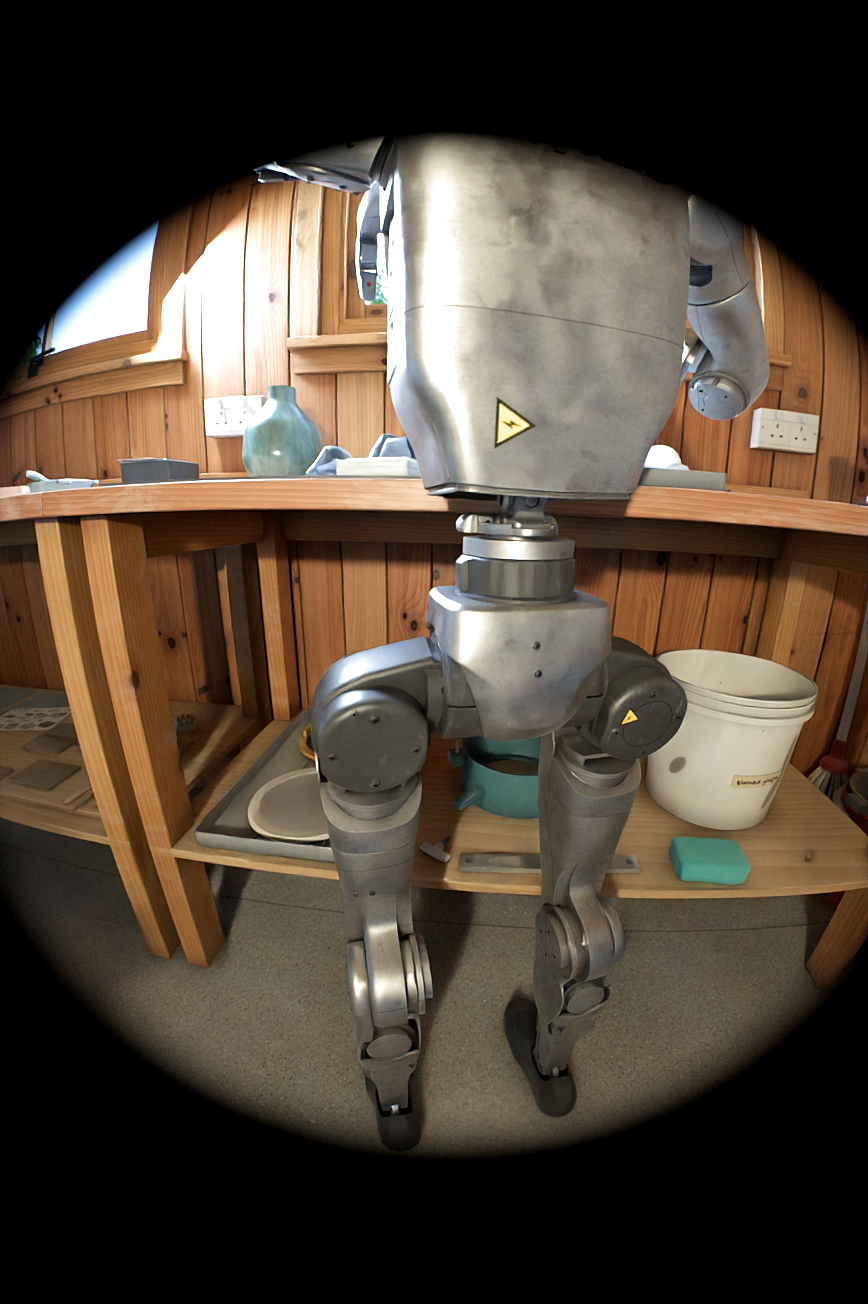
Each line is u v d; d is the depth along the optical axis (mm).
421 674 338
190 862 734
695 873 638
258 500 475
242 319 961
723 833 751
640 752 398
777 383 904
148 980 724
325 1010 715
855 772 959
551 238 228
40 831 1068
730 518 443
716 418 461
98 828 710
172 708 1192
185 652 1220
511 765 969
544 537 328
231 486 472
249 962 794
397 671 333
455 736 348
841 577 1025
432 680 335
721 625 1086
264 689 1183
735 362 395
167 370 993
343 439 1029
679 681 743
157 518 664
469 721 332
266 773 908
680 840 684
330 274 938
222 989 732
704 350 451
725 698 688
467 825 777
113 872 973
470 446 261
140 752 633
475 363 245
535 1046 609
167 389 1018
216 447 1053
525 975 795
